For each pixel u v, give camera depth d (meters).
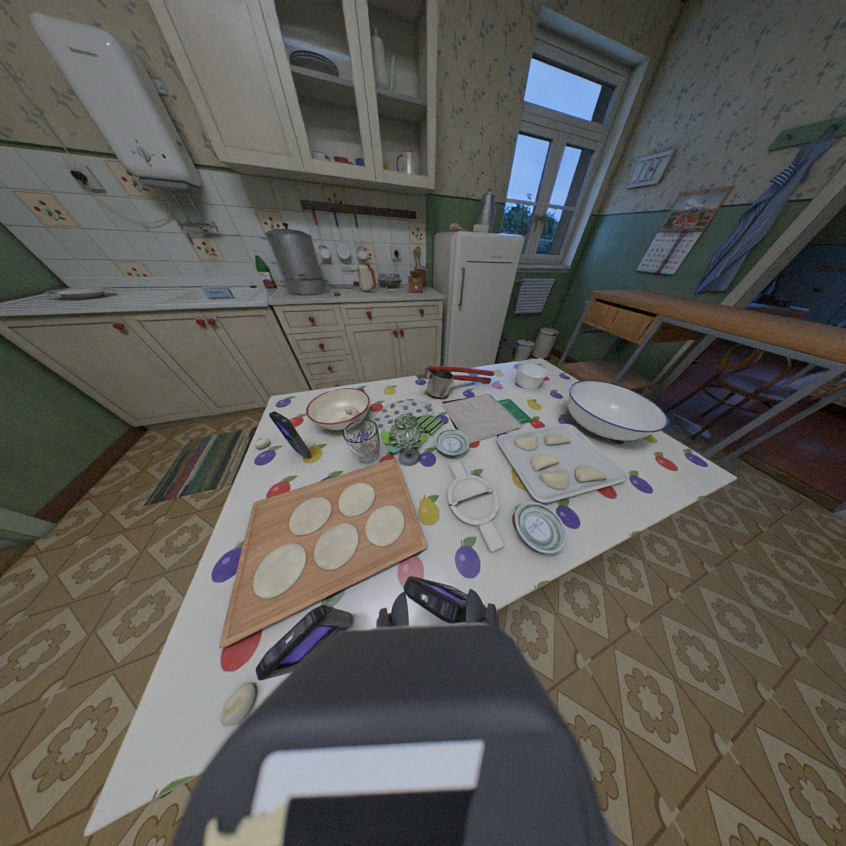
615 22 1.340
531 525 0.397
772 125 1.201
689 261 1.601
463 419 0.634
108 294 1.233
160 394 1.386
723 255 1.420
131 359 1.224
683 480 0.502
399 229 1.642
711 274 1.474
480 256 1.476
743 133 1.288
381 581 0.330
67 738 0.619
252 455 0.504
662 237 1.704
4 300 1.044
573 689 0.724
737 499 1.320
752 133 1.261
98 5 0.859
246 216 1.343
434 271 1.836
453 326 1.759
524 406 0.704
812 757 0.646
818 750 0.655
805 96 1.104
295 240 1.222
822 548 1.117
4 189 1.032
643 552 1.063
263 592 0.307
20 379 1.040
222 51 0.867
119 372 1.244
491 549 0.362
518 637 0.814
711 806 0.582
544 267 2.235
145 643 0.764
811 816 0.577
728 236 1.416
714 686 0.743
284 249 1.228
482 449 0.549
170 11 0.789
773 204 1.200
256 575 0.322
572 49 1.430
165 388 1.374
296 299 1.301
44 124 0.970
